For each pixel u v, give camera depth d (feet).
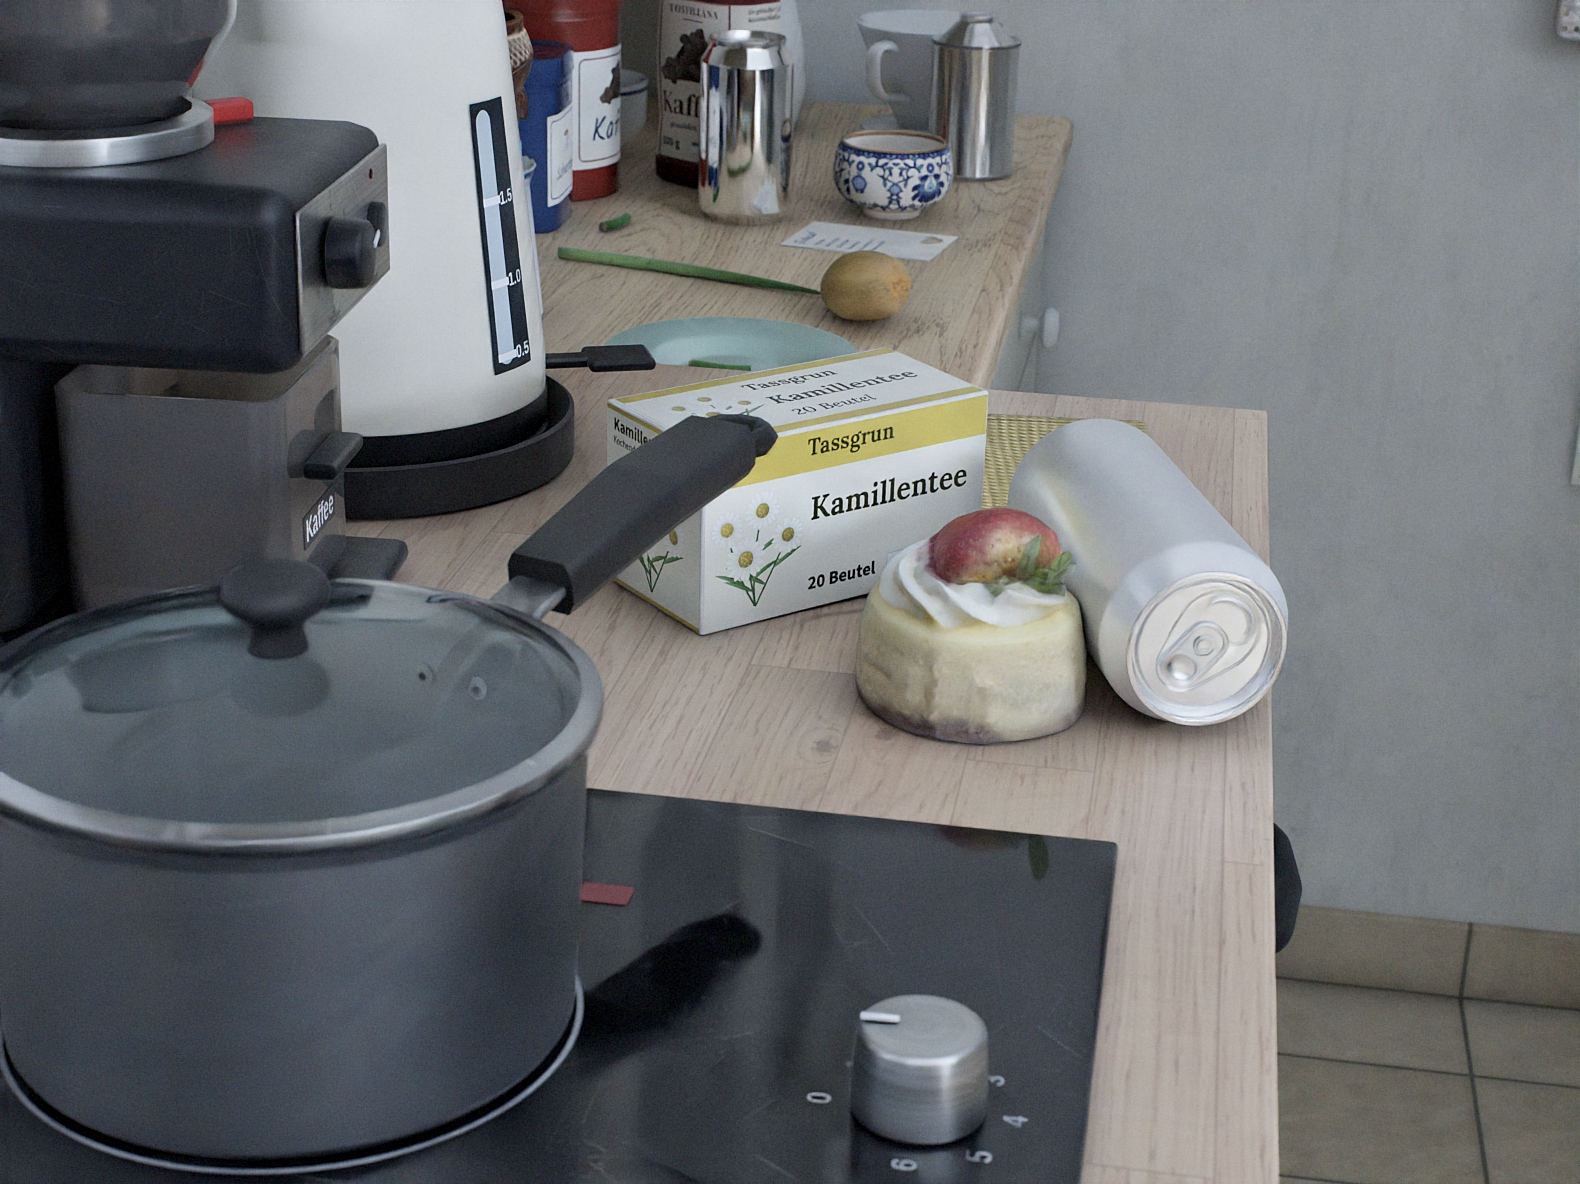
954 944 2.329
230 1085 1.937
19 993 2.002
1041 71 7.332
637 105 6.424
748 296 5.274
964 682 2.756
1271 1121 2.108
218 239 2.642
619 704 2.854
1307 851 8.069
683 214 5.945
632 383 4.001
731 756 2.736
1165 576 2.752
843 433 3.064
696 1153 2.006
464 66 3.318
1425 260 7.340
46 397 2.859
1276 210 7.361
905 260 5.597
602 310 5.139
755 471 3.005
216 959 1.891
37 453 2.843
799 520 3.070
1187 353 7.557
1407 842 8.001
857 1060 2.041
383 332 3.338
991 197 6.209
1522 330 7.365
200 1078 1.936
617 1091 2.085
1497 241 7.286
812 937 2.333
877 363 3.267
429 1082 1.991
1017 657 2.755
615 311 5.135
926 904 2.398
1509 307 7.348
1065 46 7.295
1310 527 7.685
